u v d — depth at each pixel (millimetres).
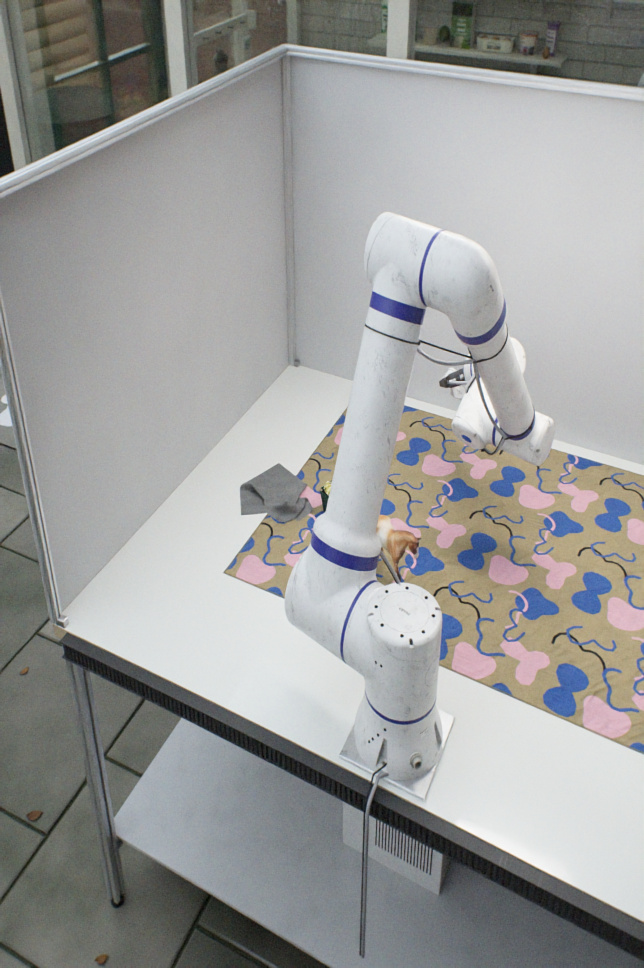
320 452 2625
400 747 1715
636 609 2116
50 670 3285
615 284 2391
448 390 2785
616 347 2463
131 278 2101
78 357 1977
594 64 4713
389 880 2377
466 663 1981
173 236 2230
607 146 2255
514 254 2492
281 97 2615
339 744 1813
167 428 2381
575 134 2280
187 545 2298
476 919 2298
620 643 2031
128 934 2532
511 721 1860
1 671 3299
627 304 2398
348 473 1697
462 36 4843
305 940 2256
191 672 1964
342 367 2951
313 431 2715
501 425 1969
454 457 2603
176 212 2222
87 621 2088
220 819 2517
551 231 2414
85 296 1959
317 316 2913
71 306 1922
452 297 1550
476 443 2103
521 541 2307
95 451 2104
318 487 2490
